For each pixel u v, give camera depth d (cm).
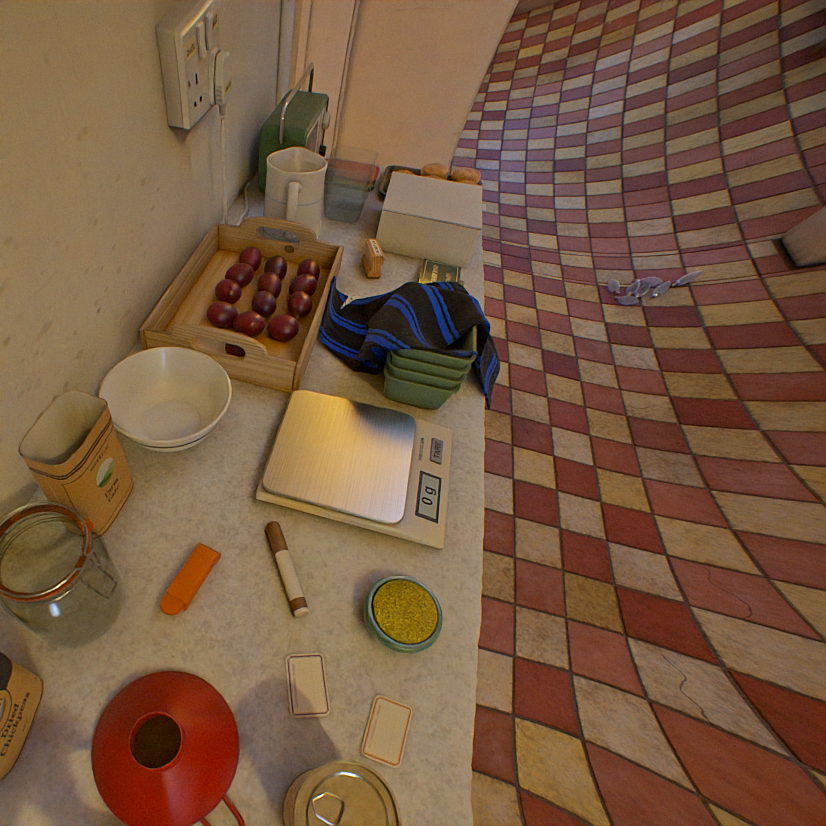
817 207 244.5
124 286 67.6
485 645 126.1
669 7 387.6
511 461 162.8
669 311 214.6
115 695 45.8
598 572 139.1
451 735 44.3
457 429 66.9
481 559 55.3
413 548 55.9
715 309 213.0
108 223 59.1
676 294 221.3
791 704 123.7
